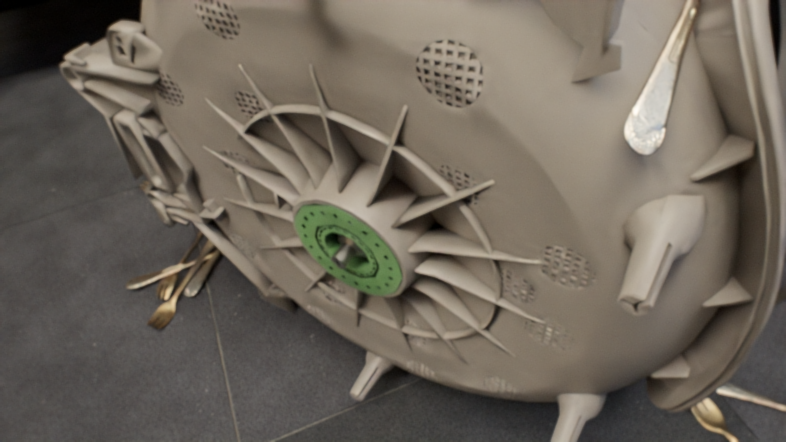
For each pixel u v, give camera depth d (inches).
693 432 22.40
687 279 12.07
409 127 12.28
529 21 9.72
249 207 19.16
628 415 23.08
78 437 24.46
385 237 14.93
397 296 19.10
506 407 23.74
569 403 17.00
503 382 18.36
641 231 10.74
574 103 10.06
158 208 22.86
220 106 15.76
